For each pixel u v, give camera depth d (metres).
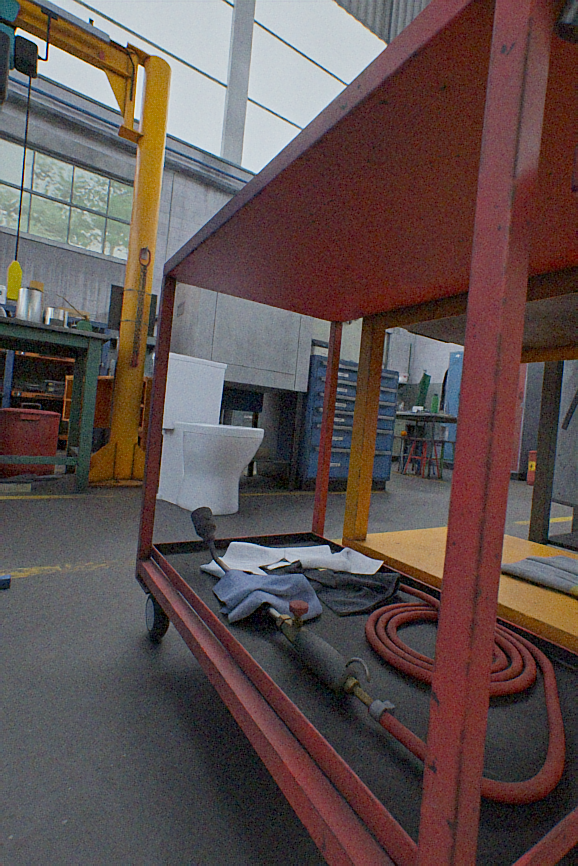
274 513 2.246
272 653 0.567
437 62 0.324
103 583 1.151
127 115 2.676
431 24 0.306
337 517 2.289
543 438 1.282
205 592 0.745
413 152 0.428
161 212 5.375
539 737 0.452
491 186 0.255
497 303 0.246
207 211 5.703
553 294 0.690
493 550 0.251
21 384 4.659
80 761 0.572
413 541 1.100
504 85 0.253
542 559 0.963
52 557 1.308
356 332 3.795
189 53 5.589
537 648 0.622
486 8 0.281
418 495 3.405
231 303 2.715
